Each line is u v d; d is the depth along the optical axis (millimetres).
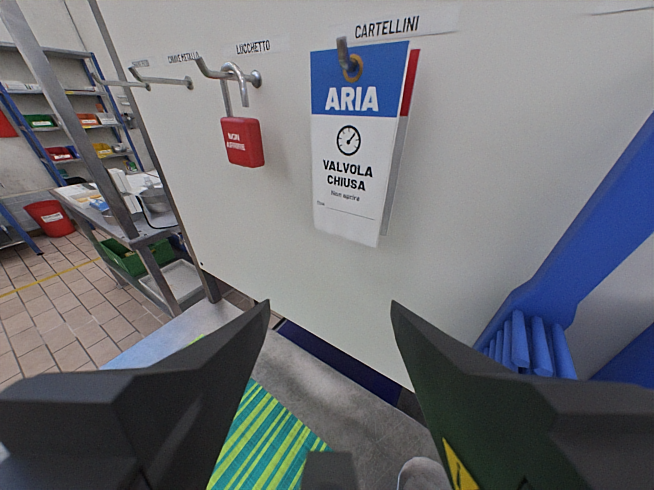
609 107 107
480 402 60
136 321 1610
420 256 198
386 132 129
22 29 585
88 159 757
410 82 130
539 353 125
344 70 126
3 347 1431
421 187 171
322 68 132
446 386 74
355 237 177
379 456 332
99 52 2590
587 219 109
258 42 187
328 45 160
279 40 177
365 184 151
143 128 357
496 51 119
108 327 1565
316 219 190
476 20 117
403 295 229
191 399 65
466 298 193
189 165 334
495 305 182
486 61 122
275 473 314
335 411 380
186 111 280
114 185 829
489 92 127
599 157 116
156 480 54
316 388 410
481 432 60
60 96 669
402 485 300
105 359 1372
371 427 361
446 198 165
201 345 79
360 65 120
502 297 176
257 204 289
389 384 740
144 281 1535
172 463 59
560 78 111
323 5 151
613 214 102
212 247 424
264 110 216
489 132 135
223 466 320
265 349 474
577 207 129
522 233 149
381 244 214
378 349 293
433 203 171
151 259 1028
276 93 200
